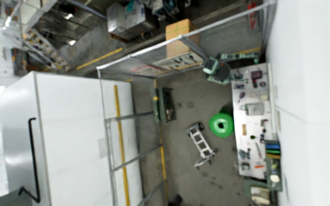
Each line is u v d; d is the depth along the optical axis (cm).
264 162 282.0
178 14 453.5
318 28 85.2
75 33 795.3
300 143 109.4
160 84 510.9
